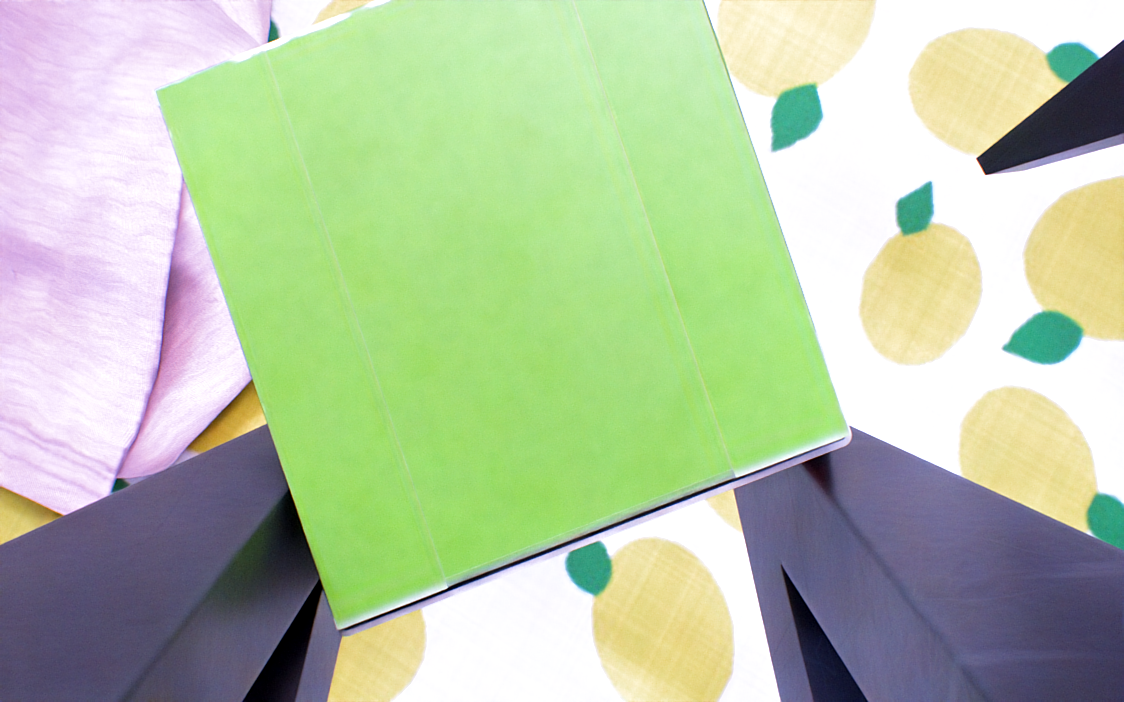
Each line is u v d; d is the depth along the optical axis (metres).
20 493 0.509
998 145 0.134
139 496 0.114
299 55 0.115
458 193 0.114
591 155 0.114
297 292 0.115
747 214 0.113
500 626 0.510
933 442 0.512
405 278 0.115
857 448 0.125
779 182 0.530
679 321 0.114
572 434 0.114
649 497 0.114
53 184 0.503
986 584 0.099
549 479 0.114
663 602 0.509
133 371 0.508
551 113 0.114
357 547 0.115
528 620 0.510
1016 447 0.510
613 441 0.114
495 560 0.115
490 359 0.114
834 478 0.118
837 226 0.526
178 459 0.526
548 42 0.114
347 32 0.115
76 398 0.512
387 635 0.512
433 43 0.114
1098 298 0.516
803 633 0.126
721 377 0.113
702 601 0.508
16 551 0.103
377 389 0.115
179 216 0.493
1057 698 0.084
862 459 0.122
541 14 0.114
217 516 0.111
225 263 0.115
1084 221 0.521
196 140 0.115
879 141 0.530
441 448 0.115
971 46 0.533
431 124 0.114
